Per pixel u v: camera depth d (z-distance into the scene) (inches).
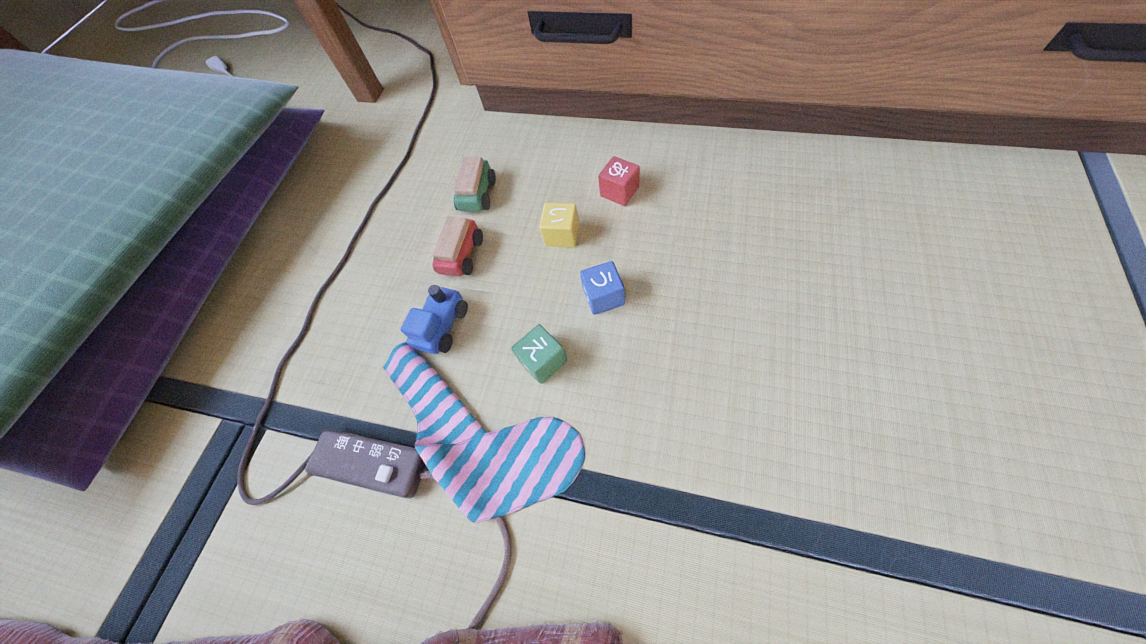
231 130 21.17
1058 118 20.13
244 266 23.10
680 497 15.95
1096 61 16.67
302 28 33.66
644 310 19.61
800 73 19.42
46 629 15.49
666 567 14.98
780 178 22.34
